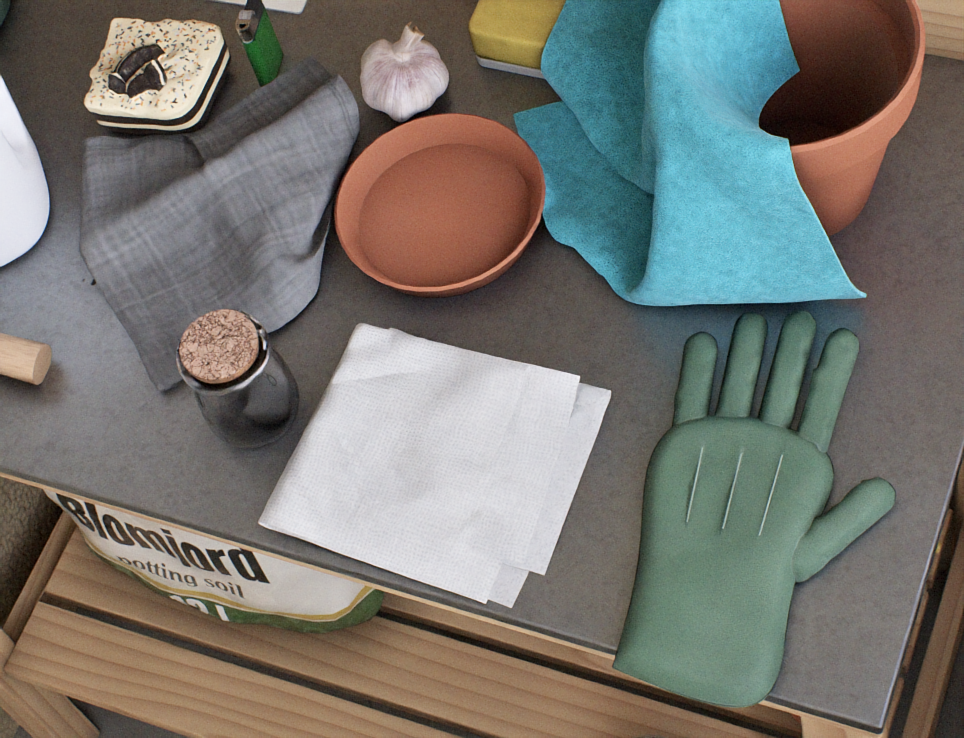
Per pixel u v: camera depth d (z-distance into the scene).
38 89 1.323
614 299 1.160
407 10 1.304
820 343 1.122
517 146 1.208
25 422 1.186
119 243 1.224
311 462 1.124
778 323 1.133
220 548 1.595
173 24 1.277
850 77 1.150
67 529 1.880
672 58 1.077
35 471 1.167
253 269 1.191
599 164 1.210
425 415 1.131
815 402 1.089
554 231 1.186
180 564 1.664
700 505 1.064
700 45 1.105
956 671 1.889
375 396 1.142
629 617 1.042
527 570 1.079
